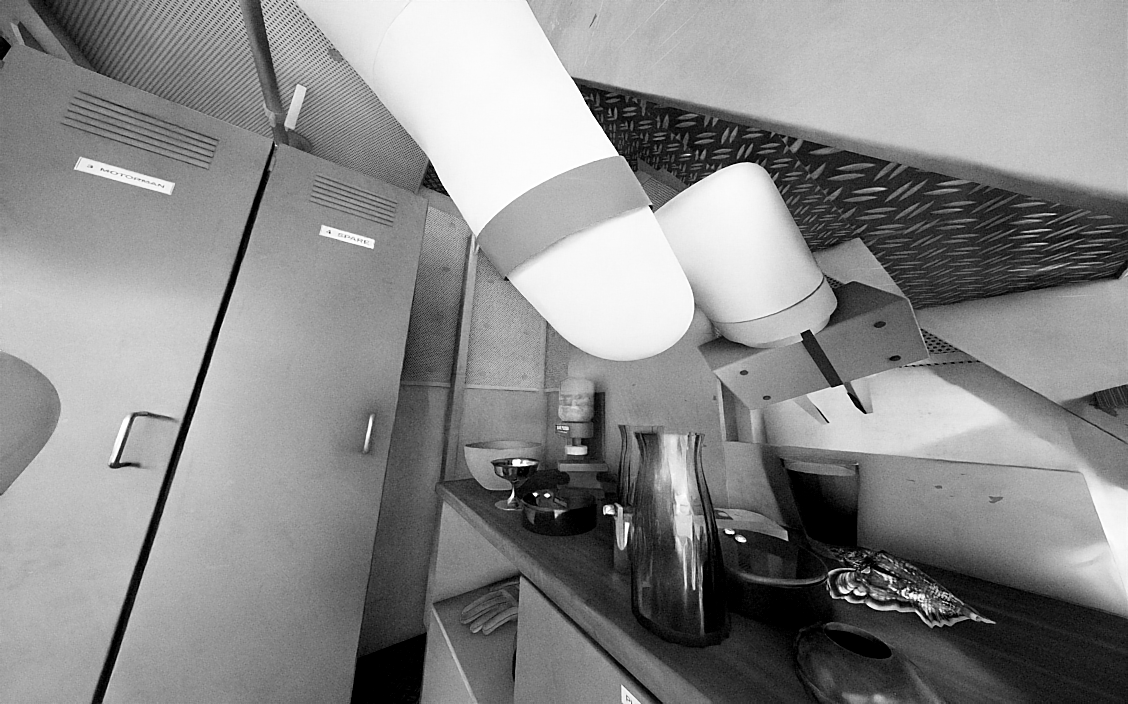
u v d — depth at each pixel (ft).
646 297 0.464
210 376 1.754
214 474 1.695
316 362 2.044
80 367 1.507
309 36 2.482
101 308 1.576
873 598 0.899
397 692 2.866
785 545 1.059
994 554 1.071
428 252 4.408
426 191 4.663
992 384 1.646
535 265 0.441
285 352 1.962
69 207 1.576
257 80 2.823
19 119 1.537
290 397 1.937
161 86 2.889
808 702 0.608
